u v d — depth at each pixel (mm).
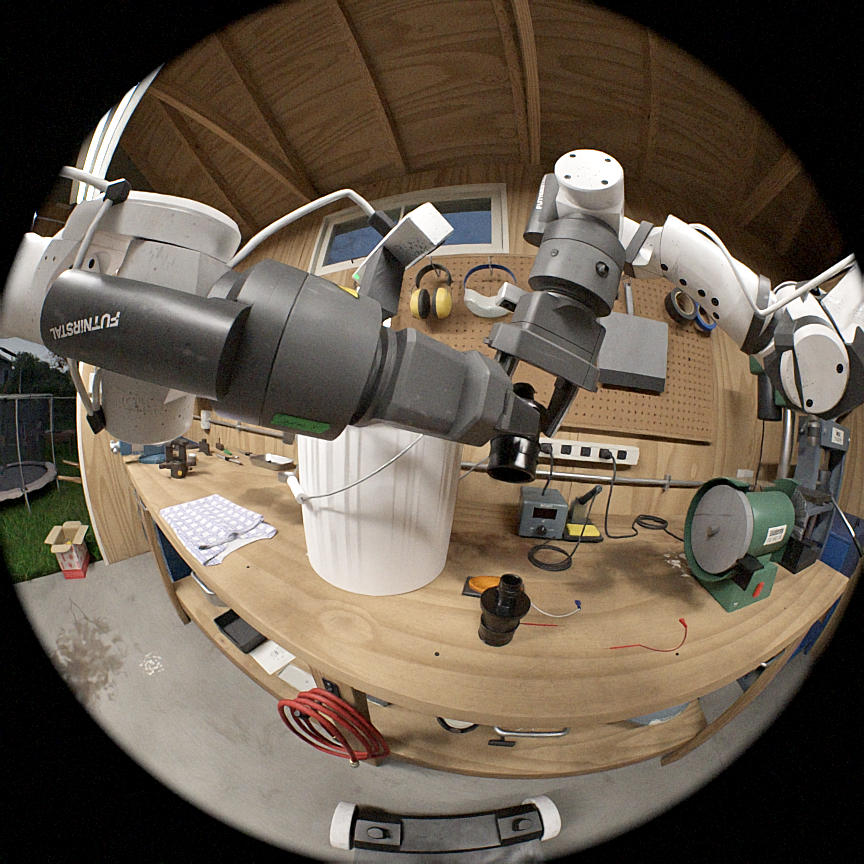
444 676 188
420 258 132
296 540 435
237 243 84
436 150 755
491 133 624
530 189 686
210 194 804
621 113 293
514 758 264
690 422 564
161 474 533
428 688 170
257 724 315
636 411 626
